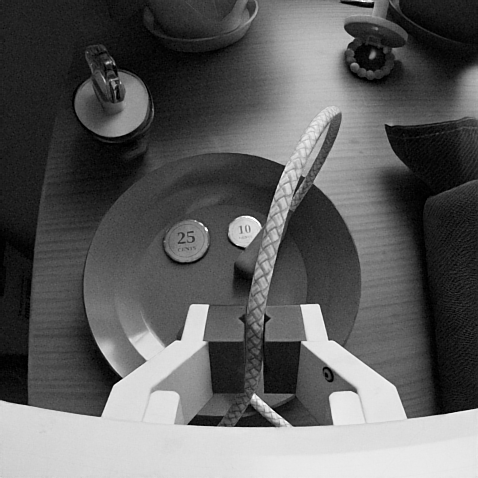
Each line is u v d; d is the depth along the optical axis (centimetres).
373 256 19.4
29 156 60.4
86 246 20.4
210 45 25.9
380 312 18.1
